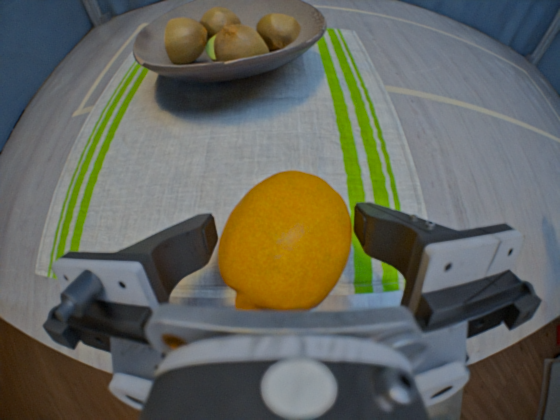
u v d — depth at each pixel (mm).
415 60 290
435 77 274
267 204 117
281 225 110
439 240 55
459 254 50
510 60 372
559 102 329
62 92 295
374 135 221
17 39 207
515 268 161
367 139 219
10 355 675
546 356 618
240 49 183
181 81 263
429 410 336
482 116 246
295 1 231
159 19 219
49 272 168
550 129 258
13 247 178
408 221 92
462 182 201
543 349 646
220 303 164
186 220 120
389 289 164
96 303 60
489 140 227
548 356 613
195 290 166
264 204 118
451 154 215
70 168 217
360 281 167
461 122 237
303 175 133
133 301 60
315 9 215
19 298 154
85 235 184
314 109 233
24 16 193
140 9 443
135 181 204
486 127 237
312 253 108
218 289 167
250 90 247
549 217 181
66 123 254
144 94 257
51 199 202
